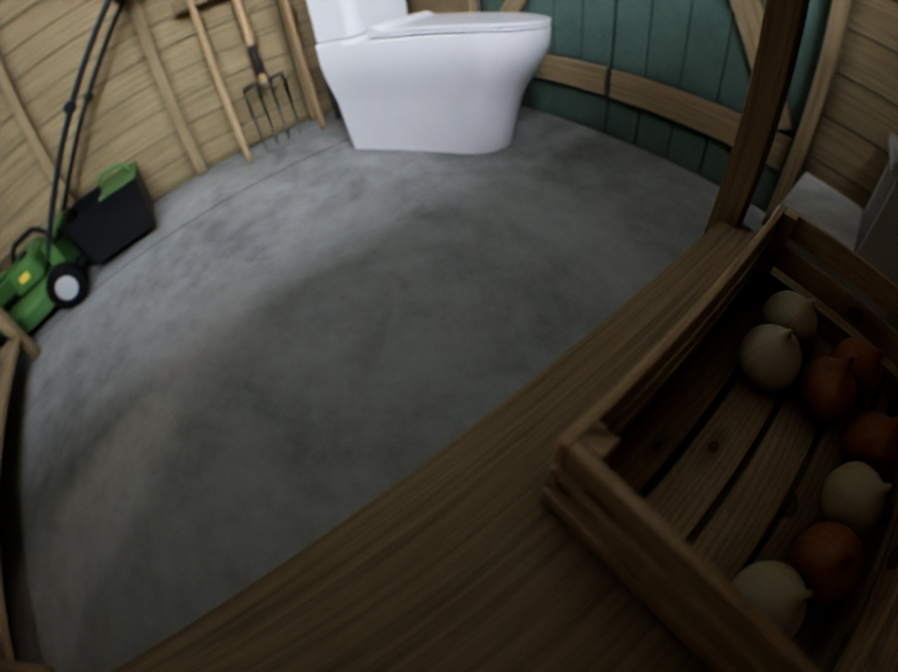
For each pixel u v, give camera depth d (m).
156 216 1.234
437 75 0.922
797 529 0.258
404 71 0.934
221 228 1.063
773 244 0.369
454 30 0.788
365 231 0.941
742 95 0.741
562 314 0.725
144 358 0.762
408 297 0.784
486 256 0.840
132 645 0.387
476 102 0.986
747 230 0.522
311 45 1.351
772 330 0.321
